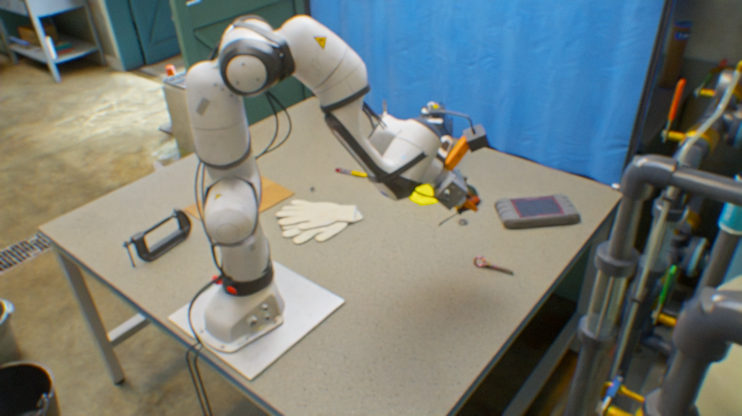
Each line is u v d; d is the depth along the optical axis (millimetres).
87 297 1952
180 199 1893
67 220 1814
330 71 1056
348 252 1625
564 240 1634
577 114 1832
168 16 5237
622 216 923
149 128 4104
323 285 1512
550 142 1935
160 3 5114
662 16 1517
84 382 2210
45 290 2669
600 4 1635
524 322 1406
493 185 1895
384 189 1185
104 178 3526
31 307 2576
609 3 1621
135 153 3789
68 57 4937
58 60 4880
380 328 1375
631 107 1710
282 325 1382
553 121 1892
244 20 1061
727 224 1086
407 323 1385
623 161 1805
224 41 1028
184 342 1383
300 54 1036
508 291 1466
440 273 1534
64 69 5223
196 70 1062
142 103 4492
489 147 2275
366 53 2289
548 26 1765
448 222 1729
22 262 2854
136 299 1493
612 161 1825
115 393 2160
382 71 2280
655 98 2151
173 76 3639
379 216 1769
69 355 2328
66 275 1881
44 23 5540
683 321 641
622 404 1998
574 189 1856
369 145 1142
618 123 1755
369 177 1192
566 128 1872
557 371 2170
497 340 1329
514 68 1898
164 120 4209
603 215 1729
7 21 5285
